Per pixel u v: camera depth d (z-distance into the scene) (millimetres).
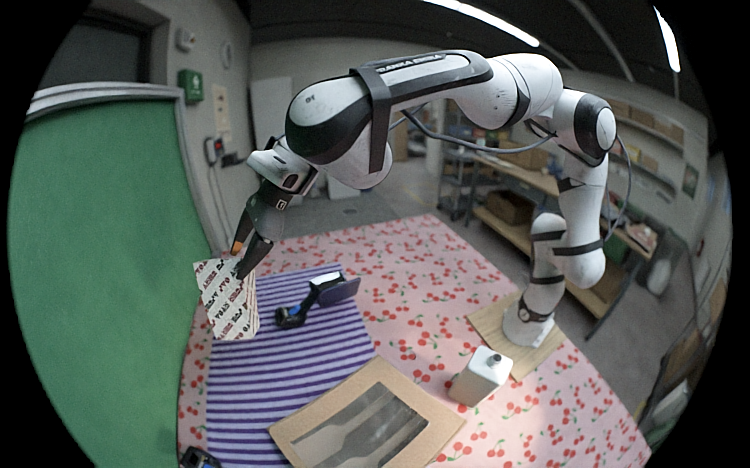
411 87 189
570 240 359
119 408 130
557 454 205
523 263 2036
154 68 603
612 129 170
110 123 250
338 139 201
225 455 265
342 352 591
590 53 1706
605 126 173
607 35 711
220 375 473
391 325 676
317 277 877
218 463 223
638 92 964
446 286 818
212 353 533
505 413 375
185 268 680
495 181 2828
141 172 439
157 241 517
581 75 1874
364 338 634
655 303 997
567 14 1154
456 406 425
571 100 210
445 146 4118
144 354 315
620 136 1626
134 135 378
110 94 194
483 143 2473
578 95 199
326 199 3555
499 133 3801
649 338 731
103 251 261
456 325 658
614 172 1922
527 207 2153
